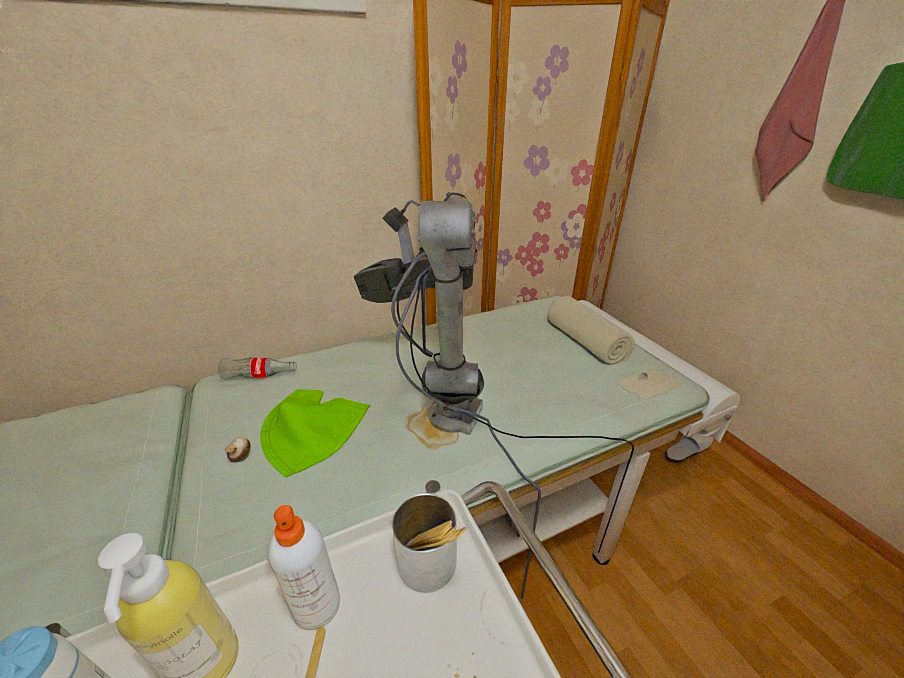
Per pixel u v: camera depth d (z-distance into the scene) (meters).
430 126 1.147
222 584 0.456
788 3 1.213
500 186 1.516
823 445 1.395
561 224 1.579
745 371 1.584
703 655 1.078
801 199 1.294
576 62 1.301
